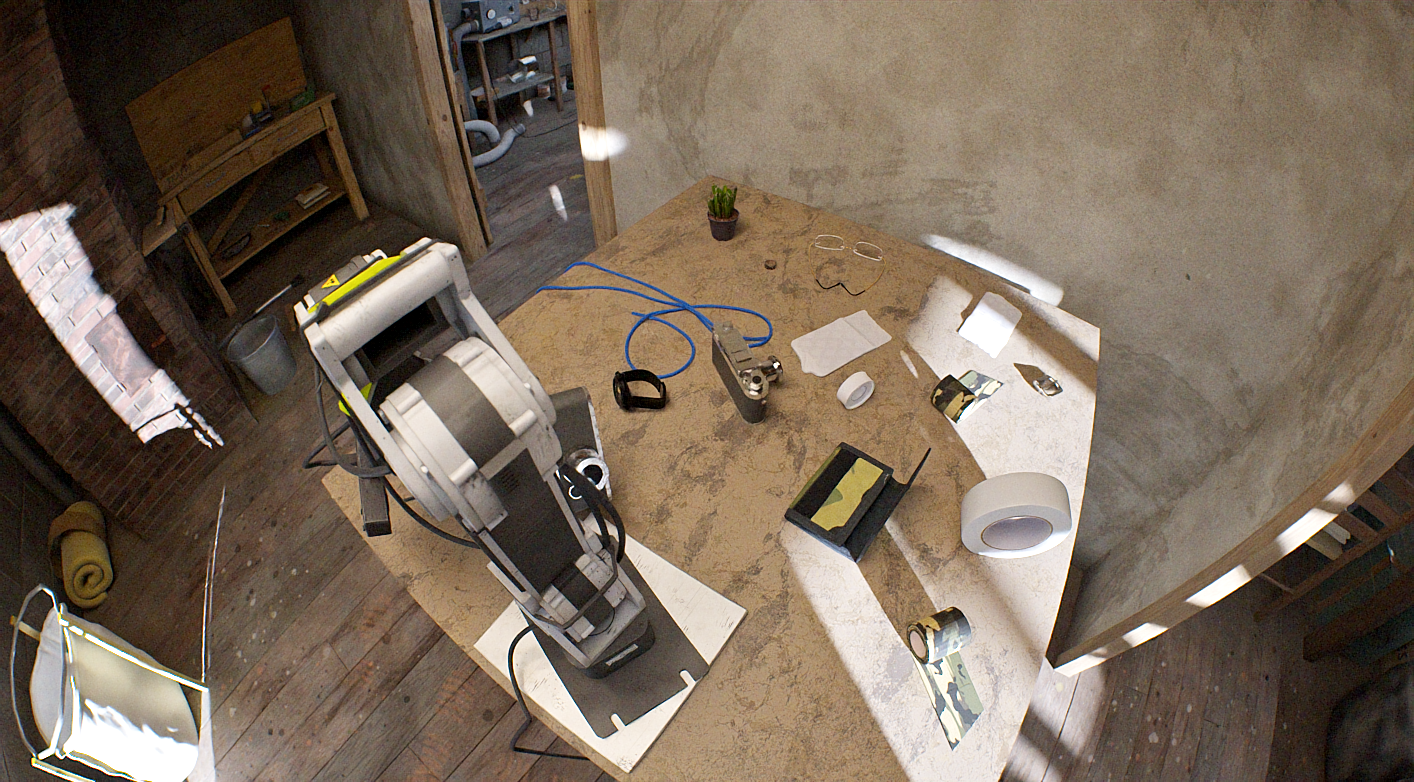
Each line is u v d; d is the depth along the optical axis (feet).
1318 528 1.490
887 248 3.104
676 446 2.100
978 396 2.309
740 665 1.525
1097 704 3.430
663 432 2.144
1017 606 1.629
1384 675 1.841
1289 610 3.580
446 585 1.638
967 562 1.762
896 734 1.354
